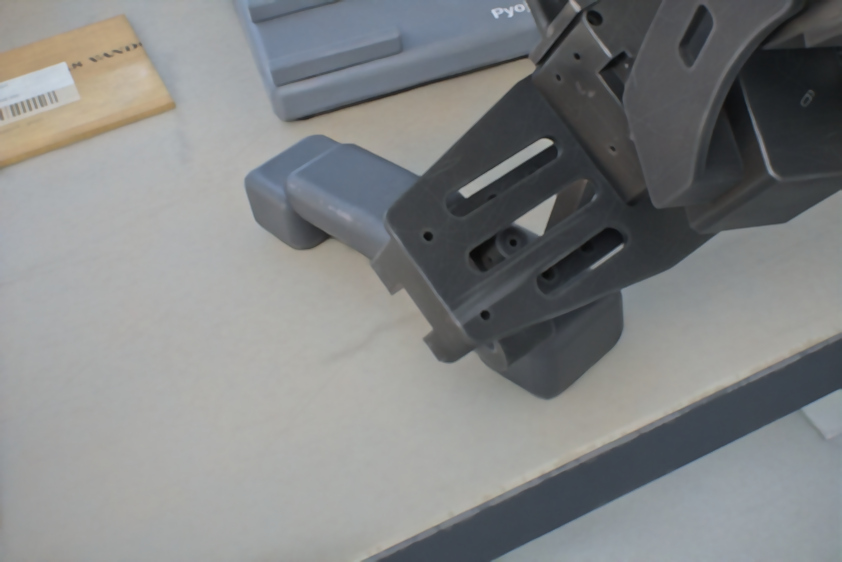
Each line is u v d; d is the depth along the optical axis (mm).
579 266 310
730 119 247
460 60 560
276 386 416
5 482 397
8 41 684
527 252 290
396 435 388
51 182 550
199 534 366
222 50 635
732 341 401
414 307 440
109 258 493
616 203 304
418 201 286
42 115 597
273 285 463
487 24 561
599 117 294
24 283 488
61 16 702
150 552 364
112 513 379
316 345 430
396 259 287
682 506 673
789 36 215
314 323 440
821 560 631
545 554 660
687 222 309
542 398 388
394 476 374
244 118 572
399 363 416
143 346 444
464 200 307
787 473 681
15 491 393
